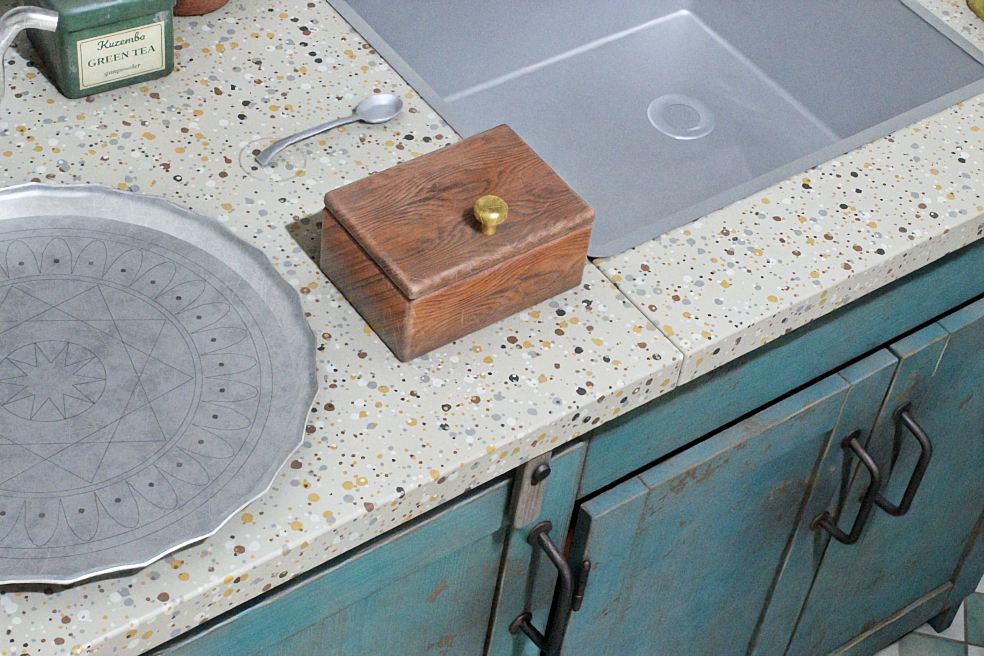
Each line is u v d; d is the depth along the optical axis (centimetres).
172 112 138.3
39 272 125.2
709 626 171.0
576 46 175.1
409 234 122.1
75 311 123.2
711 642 173.9
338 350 123.9
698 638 171.3
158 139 136.2
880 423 162.2
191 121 137.9
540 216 124.7
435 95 142.8
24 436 115.6
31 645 106.0
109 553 110.4
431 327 122.7
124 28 135.7
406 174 126.0
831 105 169.8
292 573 114.7
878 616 198.4
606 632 156.0
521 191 126.2
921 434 161.7
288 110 140.0
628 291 130.8
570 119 168.6
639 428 139.4
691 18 180.8
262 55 144.0
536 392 123.3
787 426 150.8
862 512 162.0
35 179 131.9
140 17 135.7
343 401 120.9
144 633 109.0
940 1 158.7
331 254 126.4
